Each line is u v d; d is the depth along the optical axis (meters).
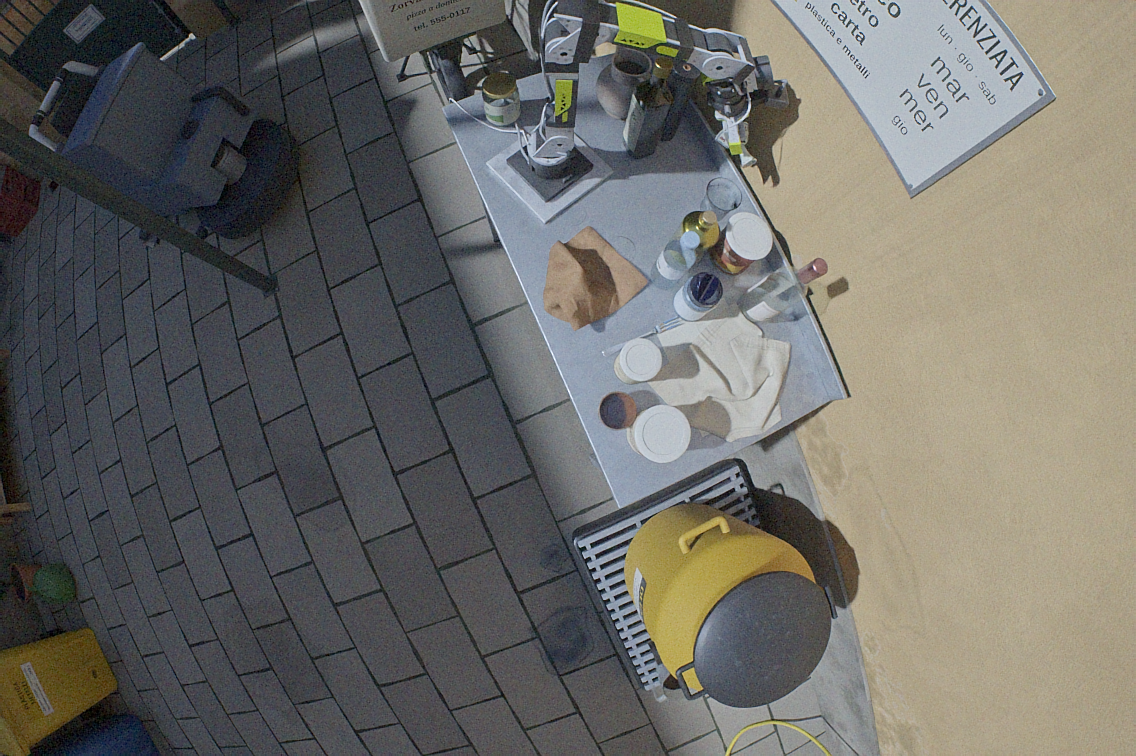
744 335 0.967
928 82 0.408
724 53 0.578
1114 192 0.213
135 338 1.827
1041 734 0.381
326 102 1.950
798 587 0.902
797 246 0.919
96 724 1.371
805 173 0.780
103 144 1.049
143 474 1.761
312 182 1.904
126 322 1.835
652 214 1.000
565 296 0.913
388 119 1.937
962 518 0.654
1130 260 0.220
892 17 0.395
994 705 0.552
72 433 1.770
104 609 1.673
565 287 0.919
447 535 1.765
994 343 0.494
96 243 1.880
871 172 0.614
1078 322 0.328
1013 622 0.518
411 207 1.891
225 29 2.030
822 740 1.666
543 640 1.727
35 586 1.377
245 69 1.985
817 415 1.113
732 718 1.688
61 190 1.925
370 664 1.703
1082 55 0.168
